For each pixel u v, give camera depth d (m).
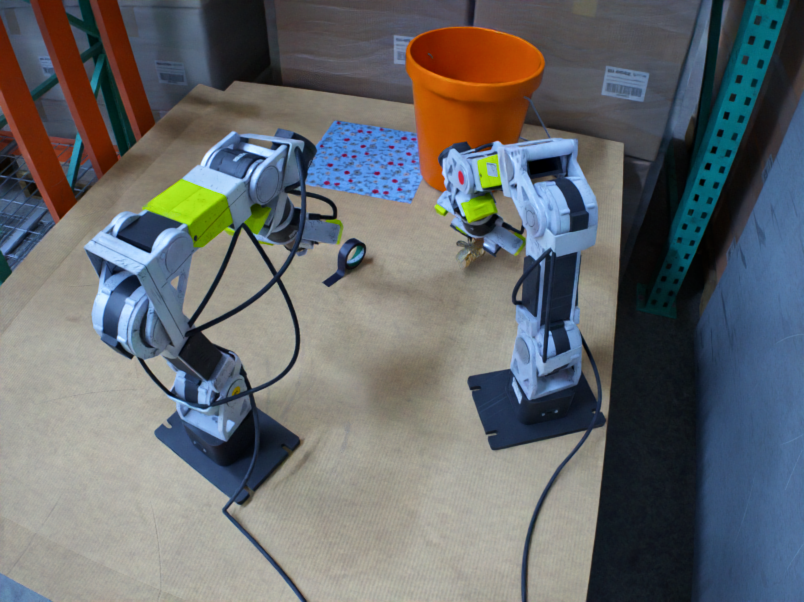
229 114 1.498
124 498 0.808
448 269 1.130
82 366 0.961
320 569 0.755
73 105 1.226
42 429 0.875
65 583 0.708
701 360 1.700
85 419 0.892
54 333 1.007
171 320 0.603
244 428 0.832
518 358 0.859
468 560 0.767
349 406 0.927
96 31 1.432
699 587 1.260
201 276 1.107
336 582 0.744
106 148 1.350
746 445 1.229
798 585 0.844
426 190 1.290
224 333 1.017
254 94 1.568
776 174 1.357
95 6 1.222
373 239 1.182
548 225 0.706
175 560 0.752
